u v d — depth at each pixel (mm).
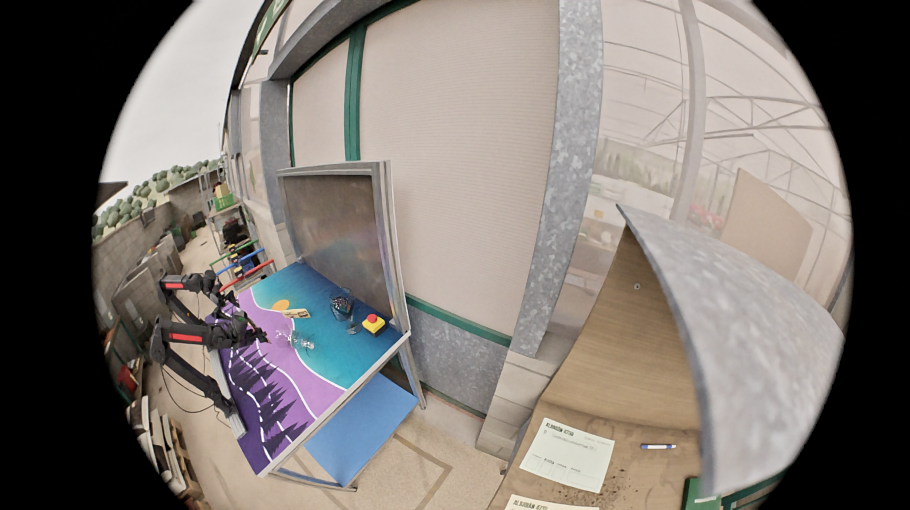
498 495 256
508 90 422
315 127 809
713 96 130
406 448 996
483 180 565
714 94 126
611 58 202
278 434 341
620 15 140
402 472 840
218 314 435
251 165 1389
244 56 618
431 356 1131
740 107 99
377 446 826
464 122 511
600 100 190
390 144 650
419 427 1148
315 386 547
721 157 173
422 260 813
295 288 989
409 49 453
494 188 561
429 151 598
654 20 111
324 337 748
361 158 741
